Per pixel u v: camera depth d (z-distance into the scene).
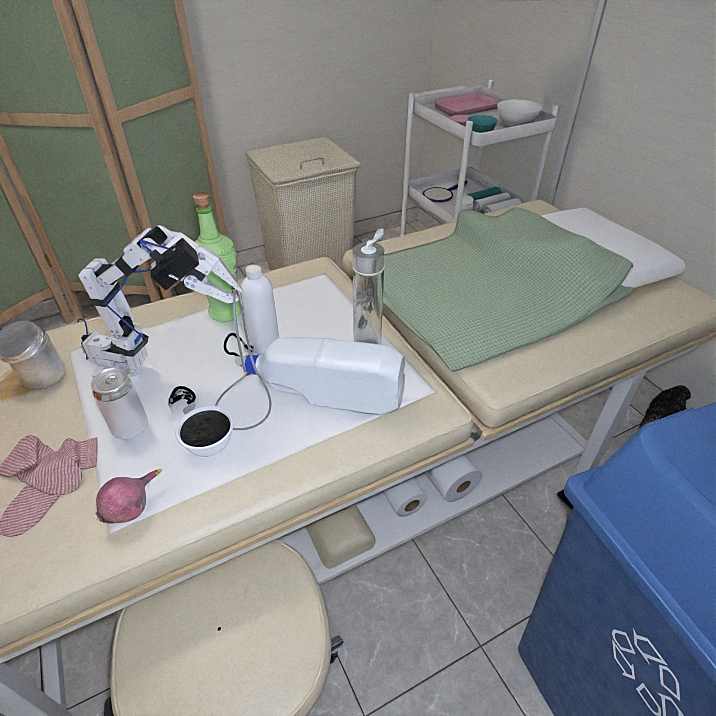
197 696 0.804
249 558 0.972
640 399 1.953
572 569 0.946
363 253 0.965
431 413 0.992
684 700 0.756
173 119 1.949
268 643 0.860
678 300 1.256
